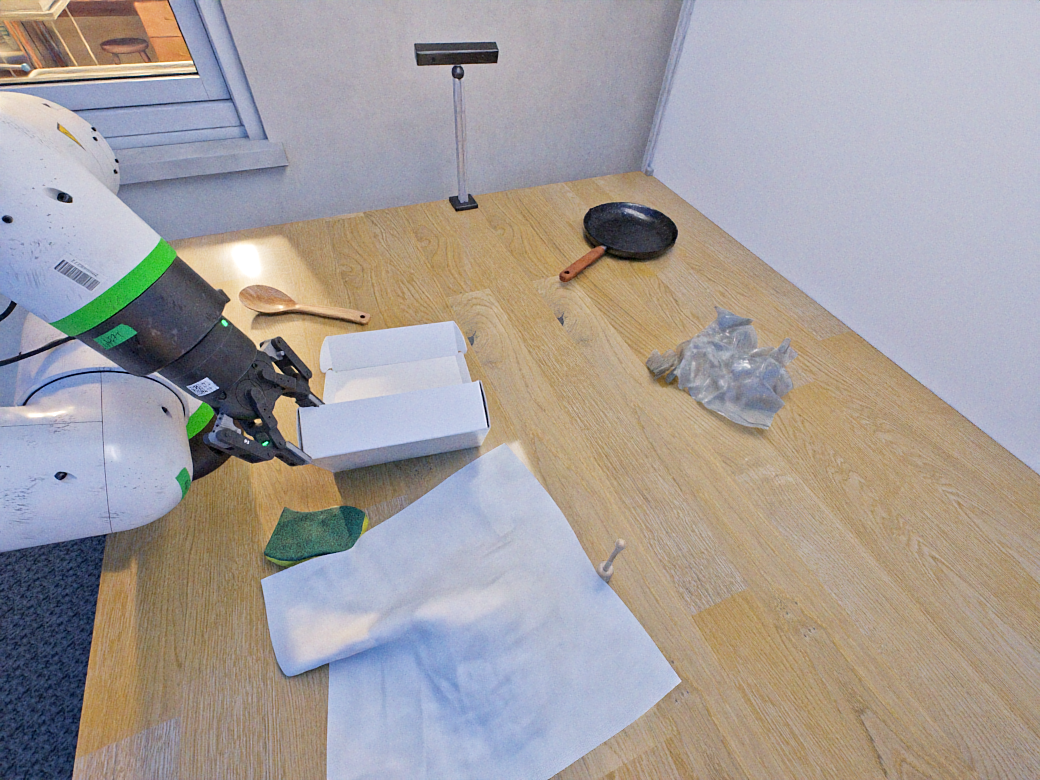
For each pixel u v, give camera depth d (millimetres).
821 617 561
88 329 336
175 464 432
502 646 465
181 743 452
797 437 739
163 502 426
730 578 586
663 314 924
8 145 280
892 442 742
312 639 504
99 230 317
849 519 649
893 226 806
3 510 351
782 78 913
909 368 845
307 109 1118
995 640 554
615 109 1432
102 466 386
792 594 577
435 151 1309
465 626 467
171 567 559
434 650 476
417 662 492
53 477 367
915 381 836
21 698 1169
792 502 661
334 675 494
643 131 1527
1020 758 479
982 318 727
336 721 469
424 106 1215
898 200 788
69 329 336
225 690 482
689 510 645
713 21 1019
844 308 925
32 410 386
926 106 719
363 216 1106
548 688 480
